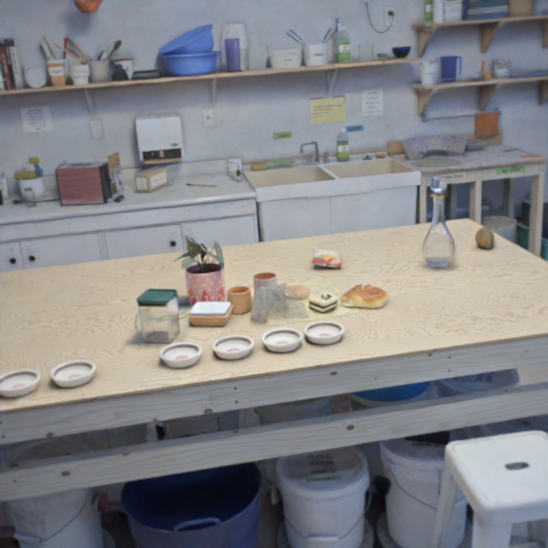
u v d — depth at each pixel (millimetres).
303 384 1946
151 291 2176
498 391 2143
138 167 4653
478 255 2716
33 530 2294
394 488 2358
